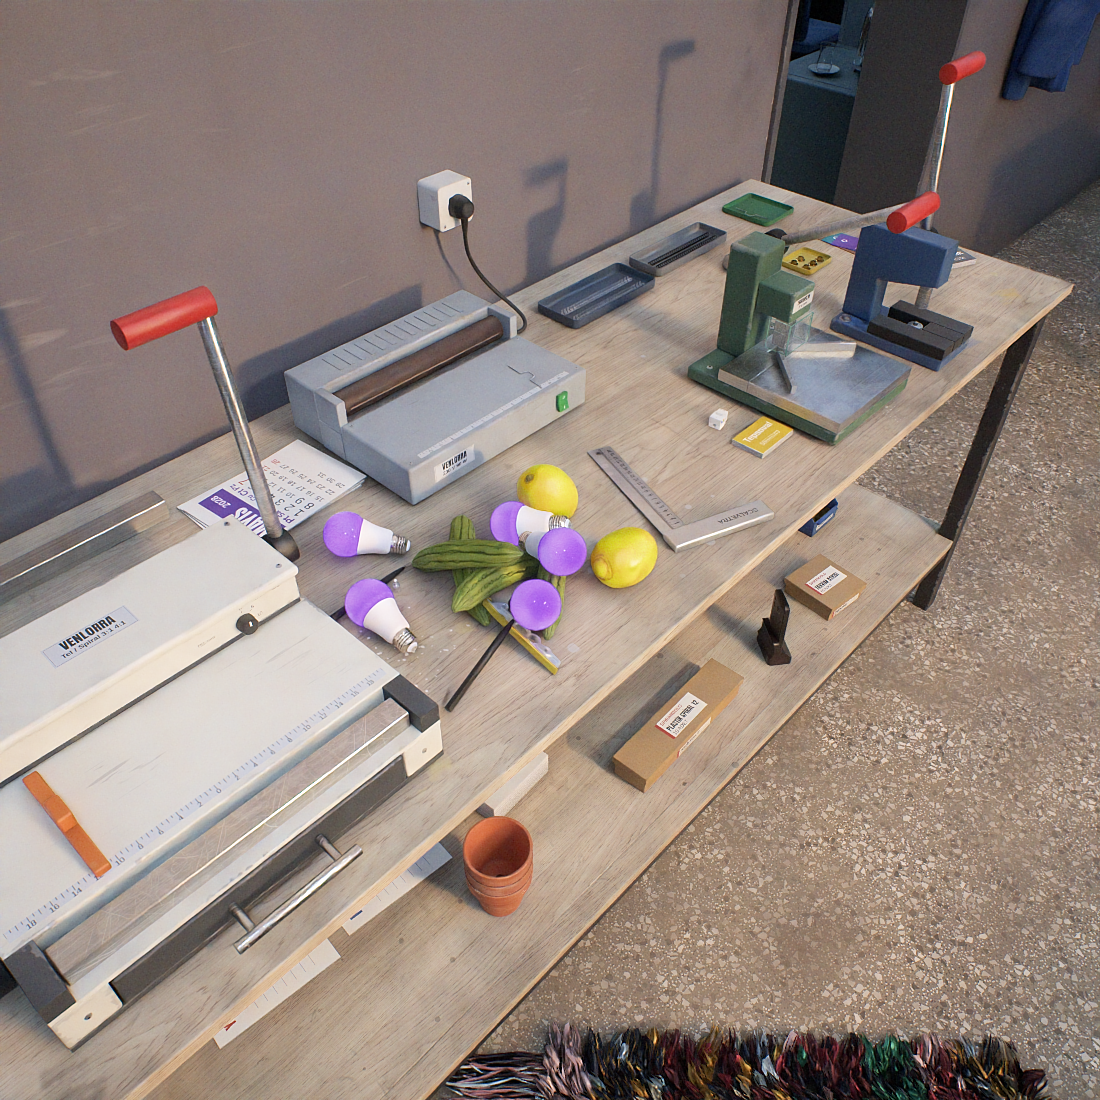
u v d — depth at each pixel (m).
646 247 1.915
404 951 1.535
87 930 0.798
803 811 2.003
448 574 1.249
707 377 1.554
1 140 1.090
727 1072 1.618
